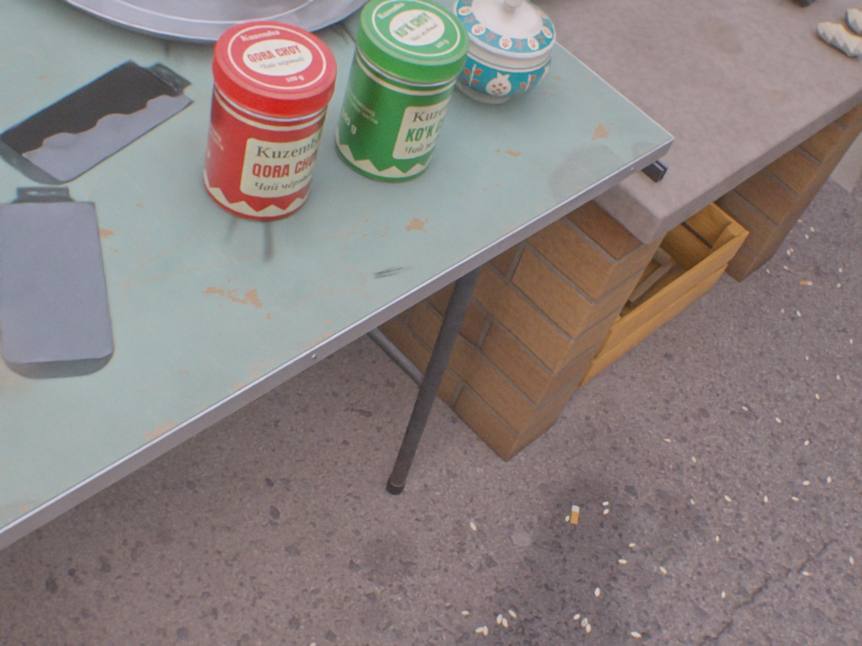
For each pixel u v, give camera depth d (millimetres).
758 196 1949
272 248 821
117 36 924
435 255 861
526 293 1459
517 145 971
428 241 868
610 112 1038
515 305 1486
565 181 958
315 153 815
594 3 1451
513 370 1552
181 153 858
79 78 881
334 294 809
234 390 734
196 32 950
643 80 1369
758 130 1366
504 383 1580
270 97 739
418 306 1644
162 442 702
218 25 963
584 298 1385
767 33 1518
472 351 1600
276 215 833
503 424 1626
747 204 1973
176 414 711
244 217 829
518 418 1594
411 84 819
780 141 1368
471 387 1641
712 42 1467
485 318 1544
